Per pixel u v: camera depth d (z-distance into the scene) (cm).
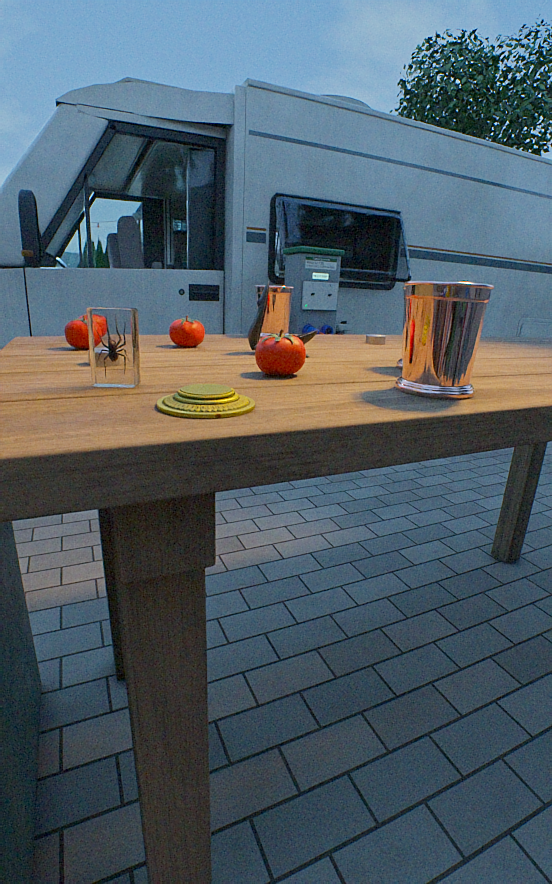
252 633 115.0
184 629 37.2
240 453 29.0
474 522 178.1
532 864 66.6
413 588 135.6
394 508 188.2
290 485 207.6
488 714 93.0
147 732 38.8
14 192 221.9
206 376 47.7
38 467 24.1
